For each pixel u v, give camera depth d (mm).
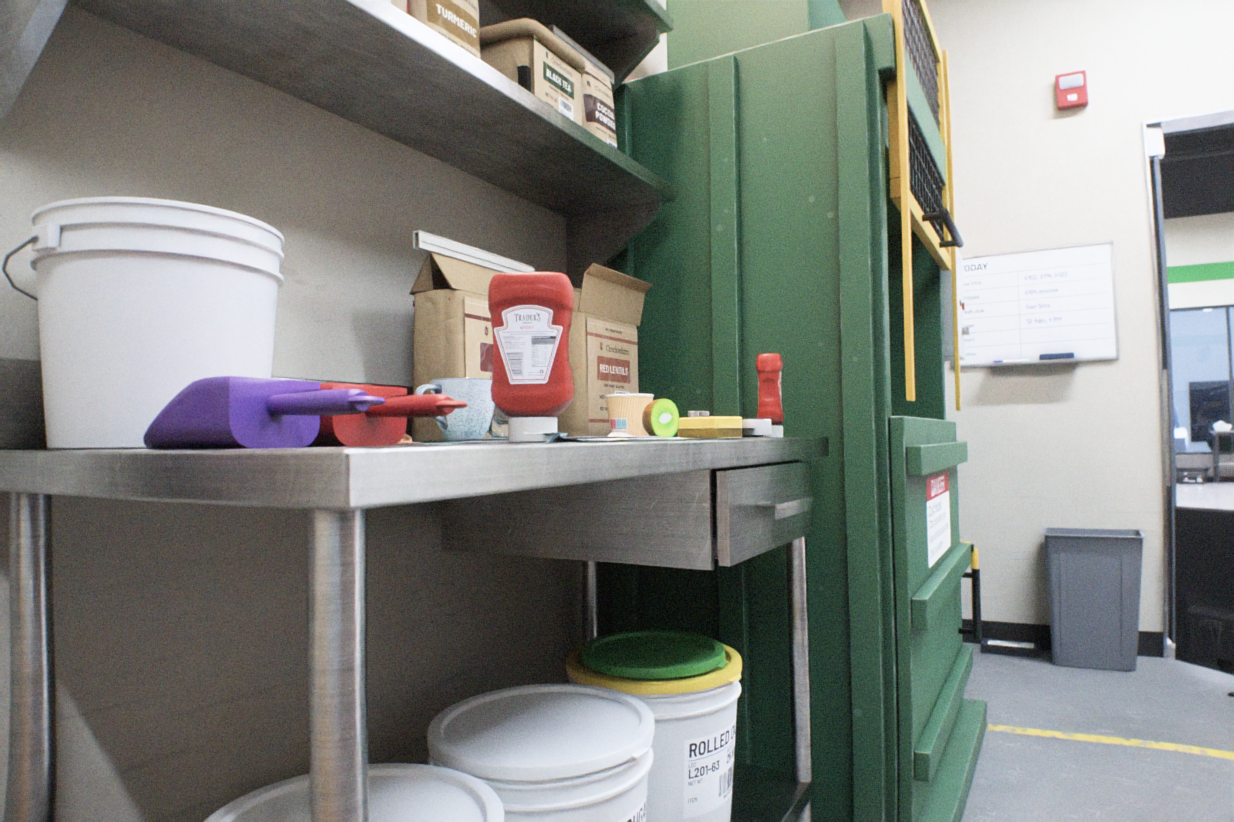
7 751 815
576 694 1184
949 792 1707
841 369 1583
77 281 713
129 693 933
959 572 2007
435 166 1445
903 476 1528
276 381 605
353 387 671
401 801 839
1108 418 3023
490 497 1277
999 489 3213
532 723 1068
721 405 1678
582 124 1593
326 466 495
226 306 774
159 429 610
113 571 925
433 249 1233
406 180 1379
